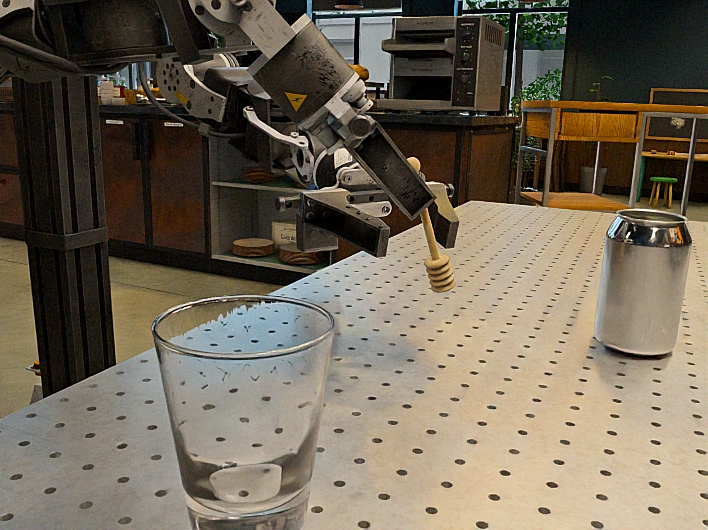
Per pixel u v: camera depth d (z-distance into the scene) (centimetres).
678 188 714.8
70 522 29.7
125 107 344.8
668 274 49.2
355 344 53.3
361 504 31.9
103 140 361.1
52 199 67.7
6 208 412.0
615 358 51.7
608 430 39.9
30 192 68.6
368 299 65.6
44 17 41.6
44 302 70.8
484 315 61.6
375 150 44.8
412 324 58.5
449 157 274.6
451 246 54.0
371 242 52.5
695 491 33.5
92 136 69.0
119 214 367.8
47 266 69.3
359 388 45.0
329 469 34.9
